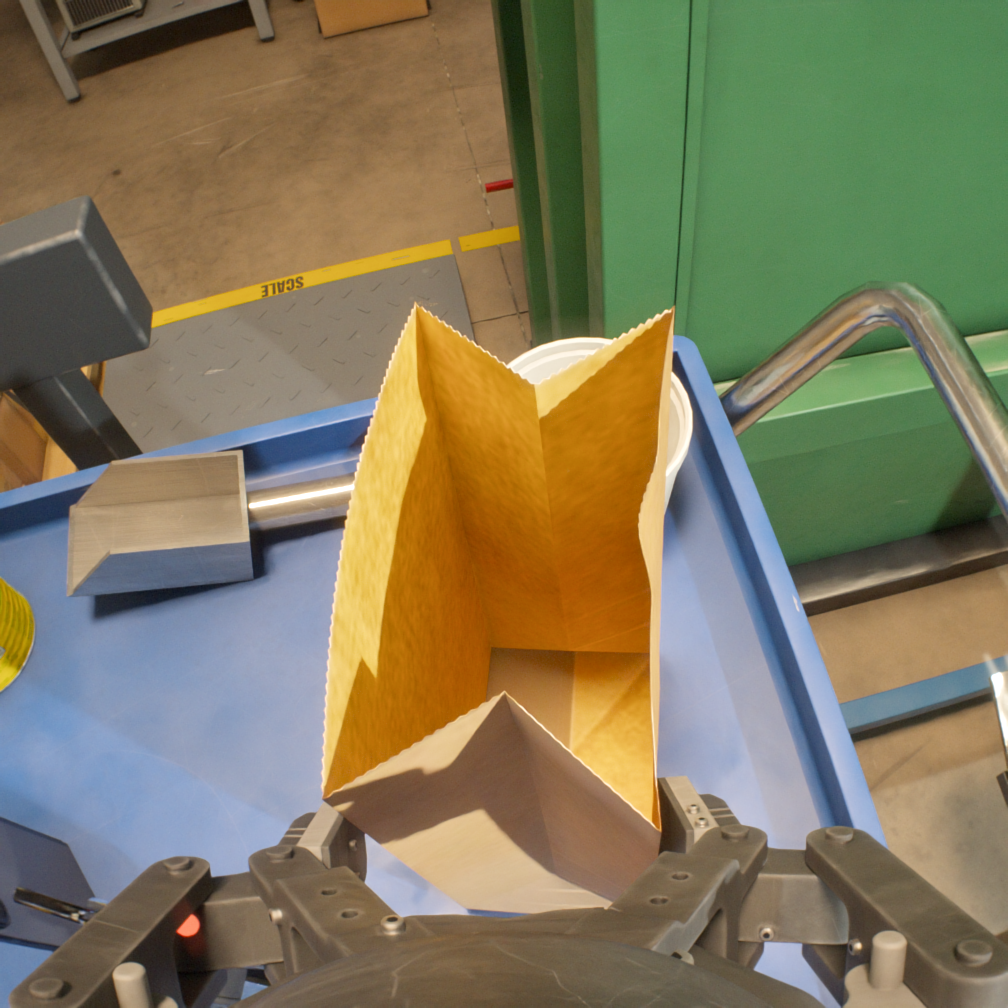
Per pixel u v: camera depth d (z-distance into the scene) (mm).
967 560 1320
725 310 805
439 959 69
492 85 2177
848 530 1277
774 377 451
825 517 1223
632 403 241
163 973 123
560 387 217
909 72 592
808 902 144
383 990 65
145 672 448
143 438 1583
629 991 65
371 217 1935
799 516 1204
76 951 112
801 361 440
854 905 127
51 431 700
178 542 470
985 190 714
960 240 770
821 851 143
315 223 1946
